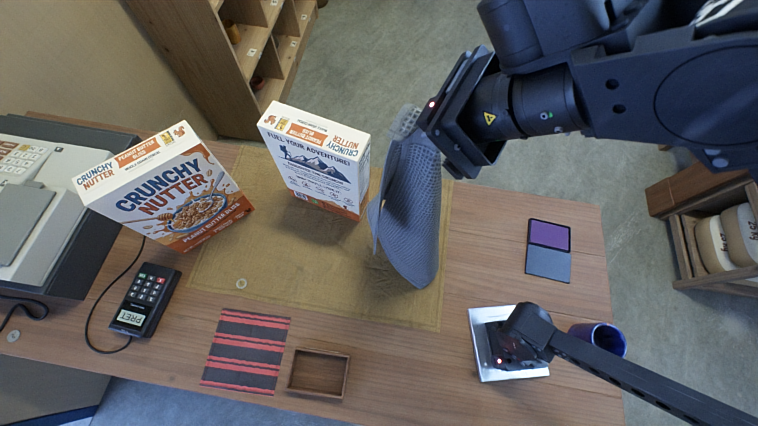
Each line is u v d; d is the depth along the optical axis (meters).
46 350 0.696
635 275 1.723
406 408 0.673
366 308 0.749
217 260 0.783
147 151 0.548
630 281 1.709
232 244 0.800
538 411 0.678
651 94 0.154
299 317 0.738
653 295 1.683
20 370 1.066
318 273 0.778
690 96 0.144
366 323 0.737
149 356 0.697
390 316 0.744
